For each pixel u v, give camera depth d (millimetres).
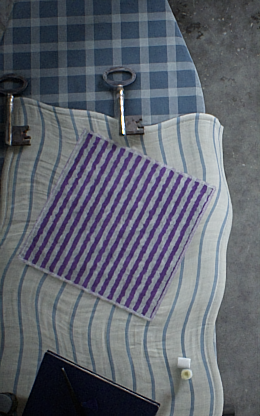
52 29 1244
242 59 2158
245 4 2185
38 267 1178
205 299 1170
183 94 1227
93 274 1177
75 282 1175
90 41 1241
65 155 1209
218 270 1183
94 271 1177
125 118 1201
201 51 2161
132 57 1237
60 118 1215
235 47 2164
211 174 1205
